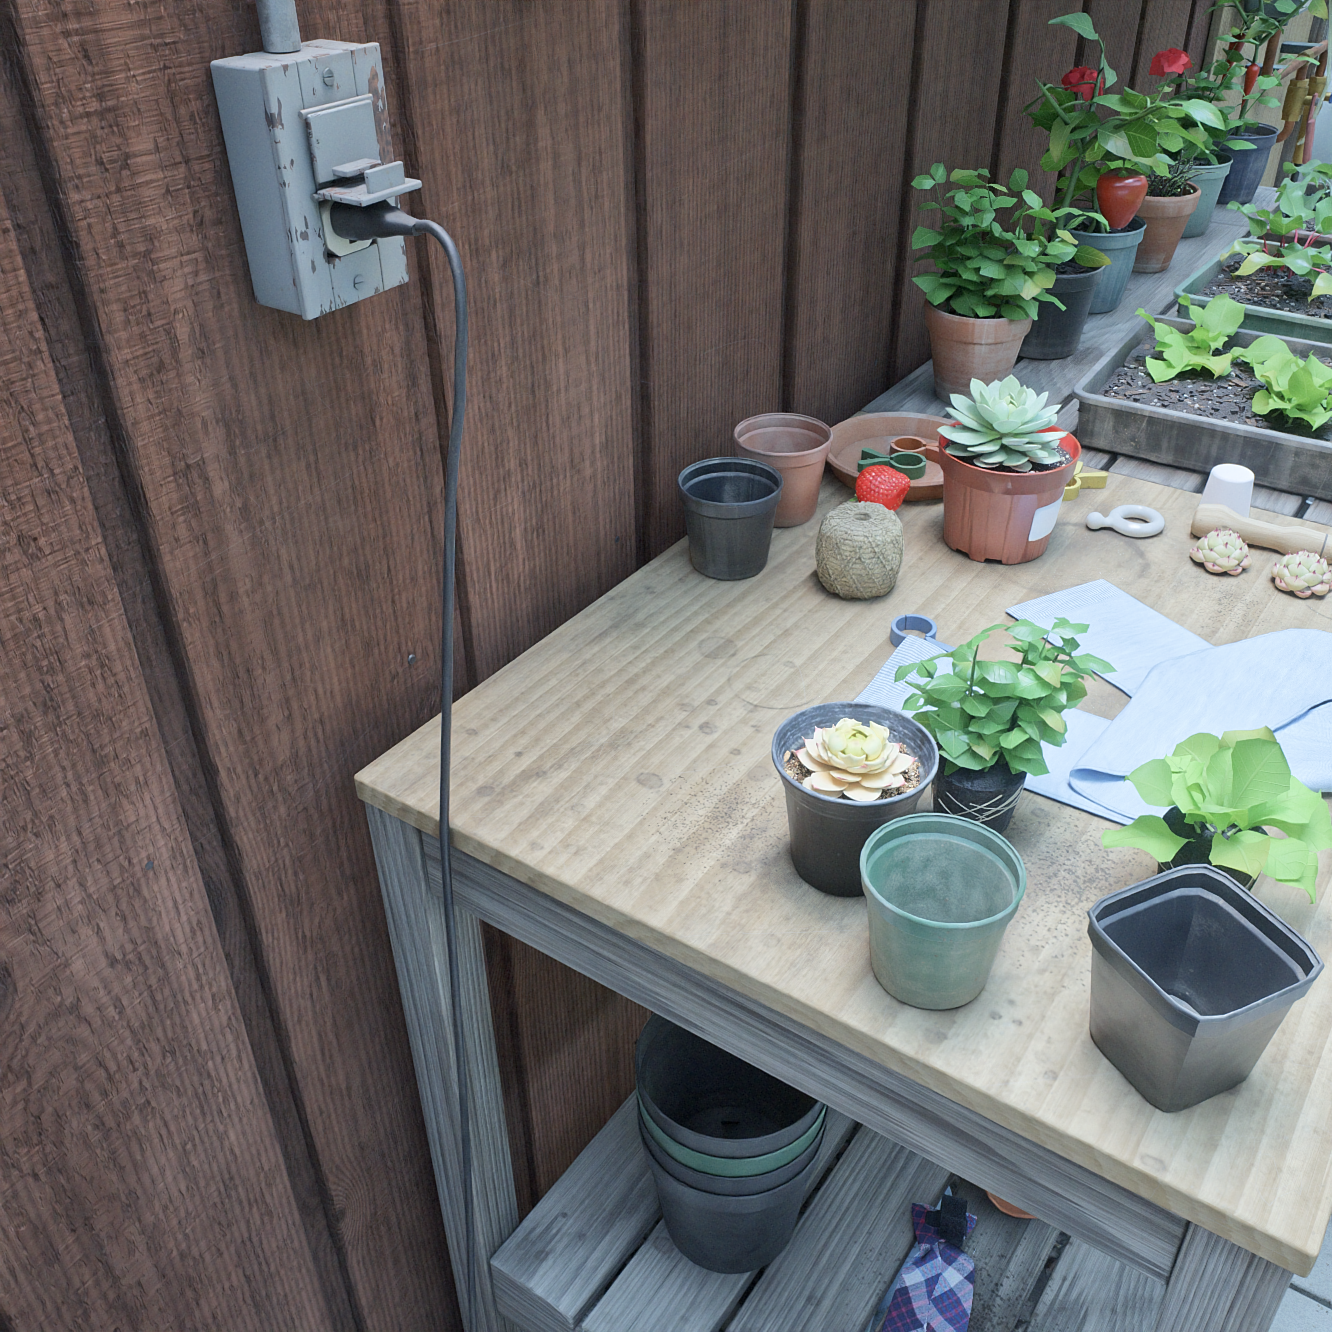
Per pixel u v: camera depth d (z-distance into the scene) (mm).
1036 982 679
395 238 703
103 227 609
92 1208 801
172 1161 848
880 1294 1063
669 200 968
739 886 741
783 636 952
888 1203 1129
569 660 931
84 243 604
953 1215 1082
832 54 1093
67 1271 800
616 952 767
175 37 609
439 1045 950
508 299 857
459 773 828
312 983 910
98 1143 788
